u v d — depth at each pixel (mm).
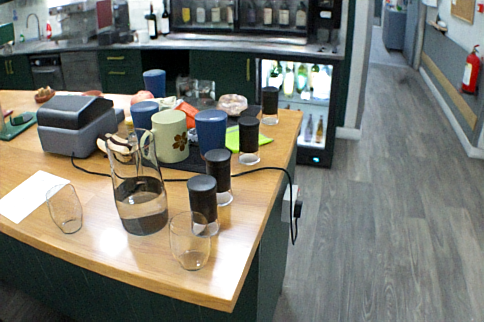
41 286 1426
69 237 709
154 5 3067
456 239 1976
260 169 934
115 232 731
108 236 719
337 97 2426
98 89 3027
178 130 938
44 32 3552
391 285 1715
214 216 711
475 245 1905
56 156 1025
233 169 954
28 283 1481
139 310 1194
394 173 2680
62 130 964
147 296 1120
